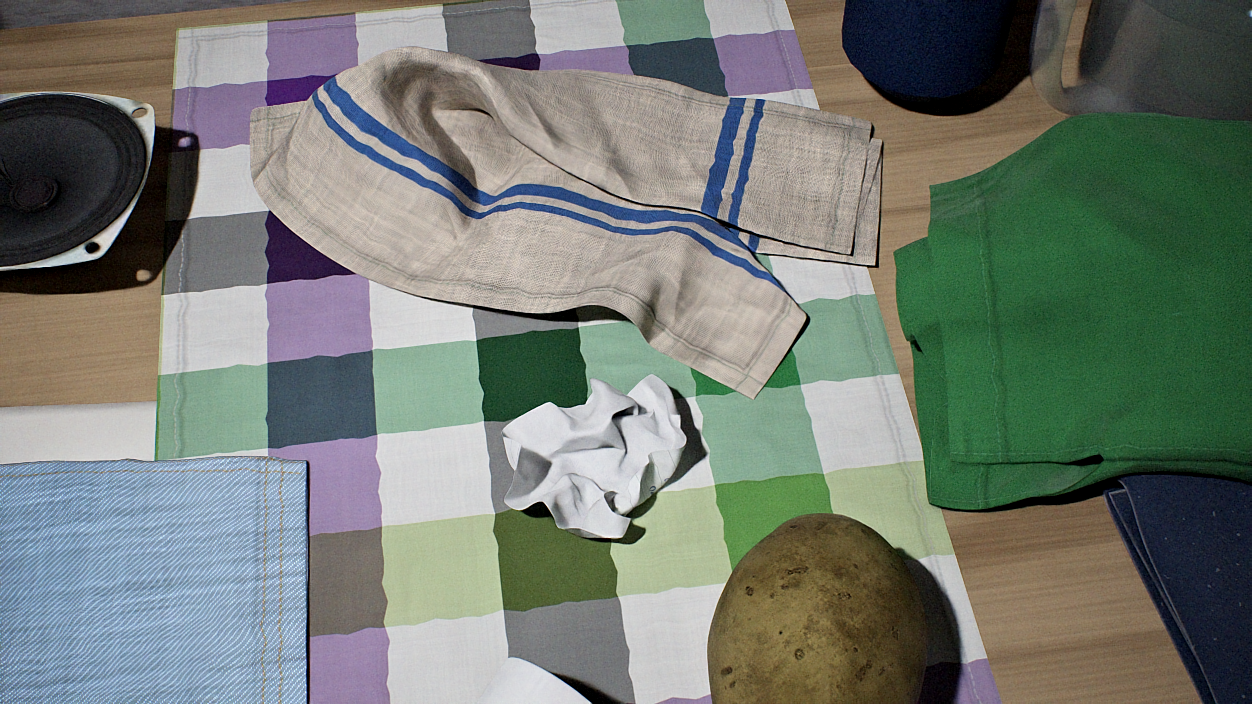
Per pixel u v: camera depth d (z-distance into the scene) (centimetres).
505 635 53.4
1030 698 51.9
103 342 61.8
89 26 74.0
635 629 53.5
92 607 53.9
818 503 56.7
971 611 53.9
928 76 66.0
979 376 58.0
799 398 59.7
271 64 72.1
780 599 46.6
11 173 64.0
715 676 47.7
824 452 58.1
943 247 57.8
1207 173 58.0
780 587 46.9
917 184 67.1
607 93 68.6
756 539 55.8
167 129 69.5
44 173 64.3
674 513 56.5
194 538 55.6
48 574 54.8
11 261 59.7
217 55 72.5
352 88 63.7
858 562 47.4
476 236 64.2
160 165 68.1
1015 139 68.8
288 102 70.5
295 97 70.7
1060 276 56.1
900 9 63.8
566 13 74.3
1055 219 56.8
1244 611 52.7
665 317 61.4
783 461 57.9
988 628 53.6
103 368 61.0
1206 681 51.3
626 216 64.4
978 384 58.0
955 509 56.6
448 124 67.9
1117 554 55.4
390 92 65.3
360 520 56.4
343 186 65.2
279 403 59.7
